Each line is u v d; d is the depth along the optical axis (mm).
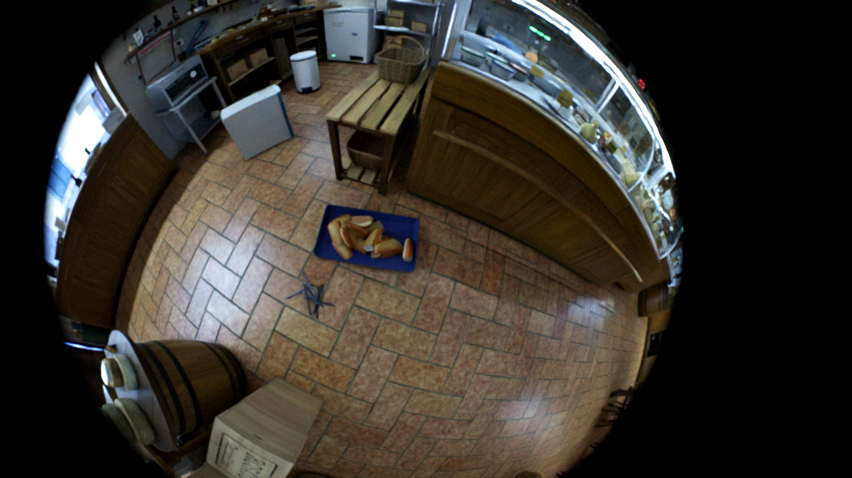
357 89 875
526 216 794
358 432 663
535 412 586
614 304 800
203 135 1232
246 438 266
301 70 1421
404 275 1003
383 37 1905
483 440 570
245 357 804
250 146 1219
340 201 1163
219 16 737
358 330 895
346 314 925
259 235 1075
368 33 1564
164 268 959
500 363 792
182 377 362
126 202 805
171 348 433
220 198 1176
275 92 994
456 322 904
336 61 2083
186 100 858
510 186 707
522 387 701
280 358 821
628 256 420
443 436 627
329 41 1760
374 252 971
